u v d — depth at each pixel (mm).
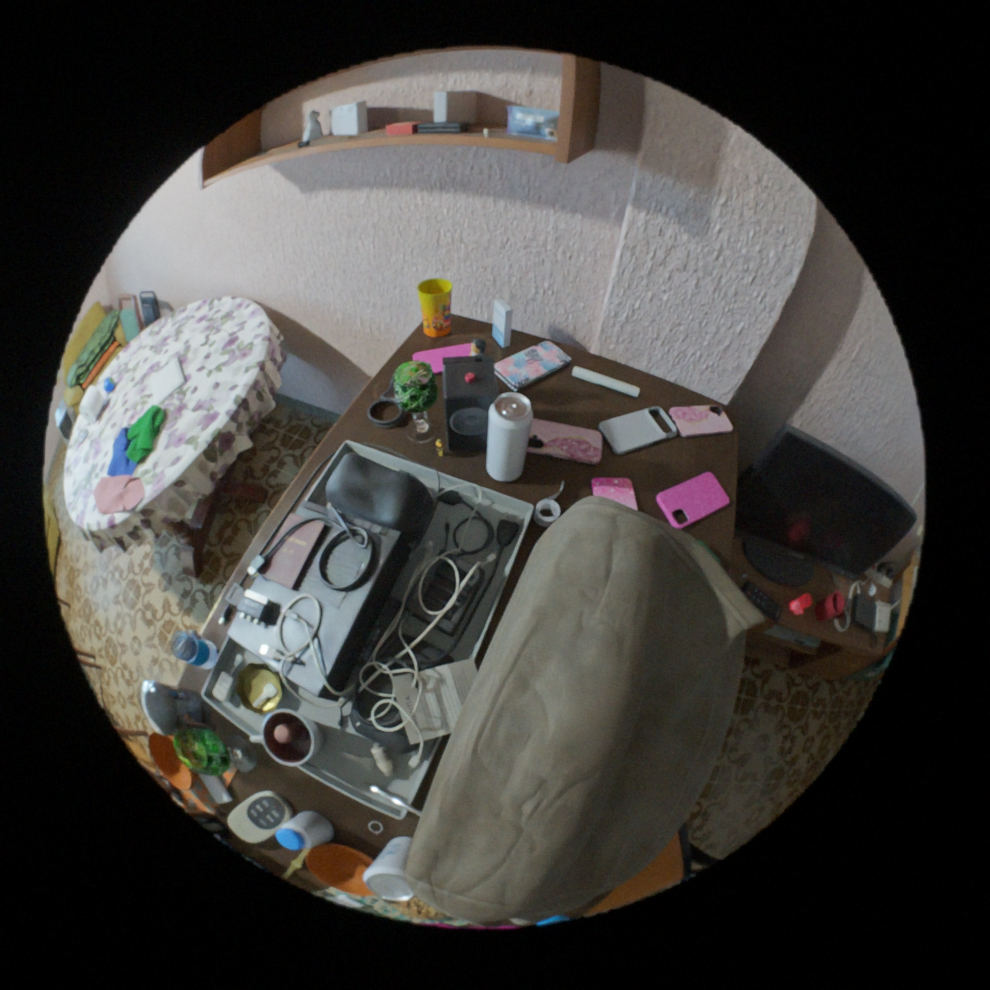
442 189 801
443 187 795
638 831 318
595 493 696
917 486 664
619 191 658
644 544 374
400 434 765
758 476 811
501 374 845
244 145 657
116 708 1024
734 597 385
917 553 794
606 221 733
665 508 682
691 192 507
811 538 890
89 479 883
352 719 455
